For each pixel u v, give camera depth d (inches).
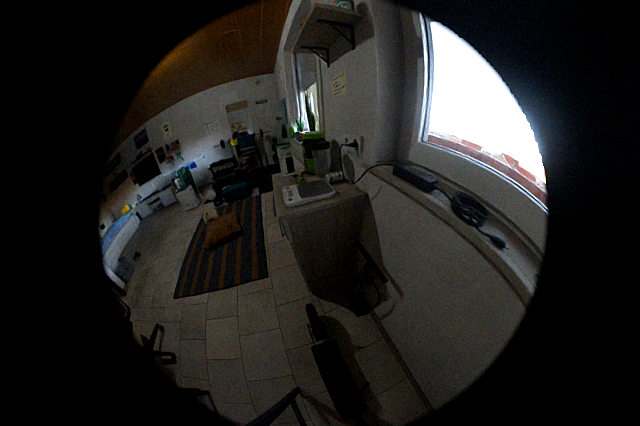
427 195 10.96
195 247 54.53
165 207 99.52
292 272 45.41
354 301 34.25
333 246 27.01
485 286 6.32
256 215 72.38
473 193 9.80
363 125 17.29
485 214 7.09
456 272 9.50
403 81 11.98
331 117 25.01
